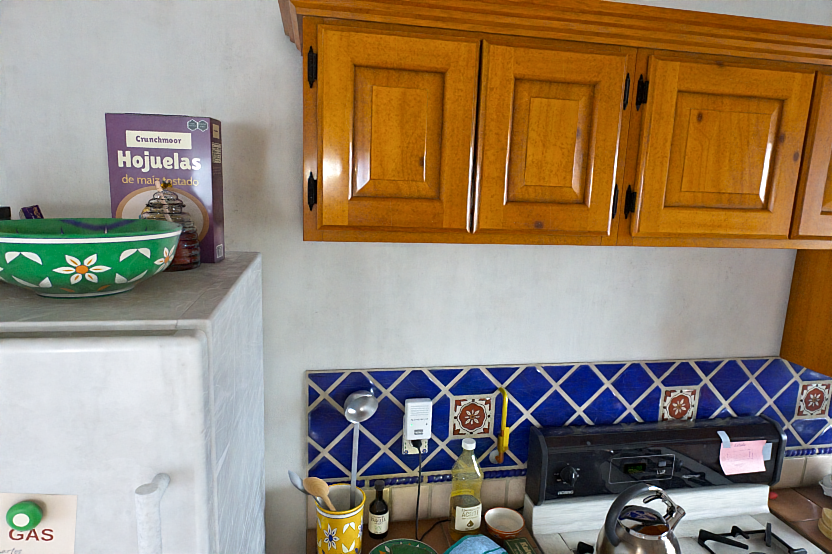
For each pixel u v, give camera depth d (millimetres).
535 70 979
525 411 1478
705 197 1102
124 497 582
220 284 833
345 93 923
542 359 1466
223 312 715
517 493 1521
